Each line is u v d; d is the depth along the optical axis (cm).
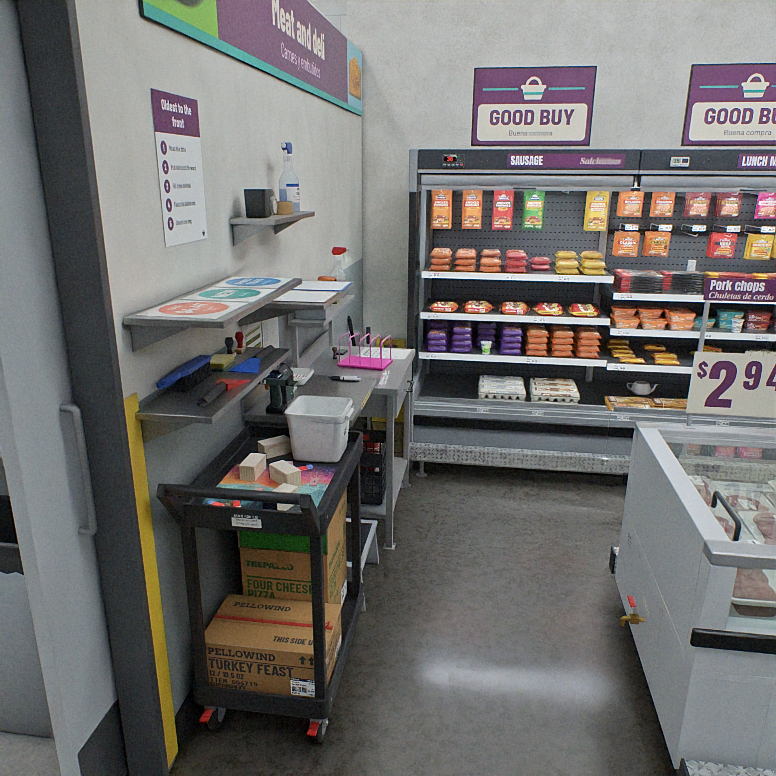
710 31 422.1
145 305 181.7
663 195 416.7
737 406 259.4
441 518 367.9
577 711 235.8
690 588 192.6
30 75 146.6
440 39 446.0
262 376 213.9
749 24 417.9
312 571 197.2
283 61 285.1
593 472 399.4
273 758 216.1
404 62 453.5
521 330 438.5
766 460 396.7
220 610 231.4
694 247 449.8
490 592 302.9
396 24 447.2
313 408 248.4
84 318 162.5
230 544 254.9
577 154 358.3
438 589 304.8
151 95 179.2
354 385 294.9
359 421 511.8
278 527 192.8
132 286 174.5
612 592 303.4
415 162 372.1
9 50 142.9
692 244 449.4
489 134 375.9
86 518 180.2
